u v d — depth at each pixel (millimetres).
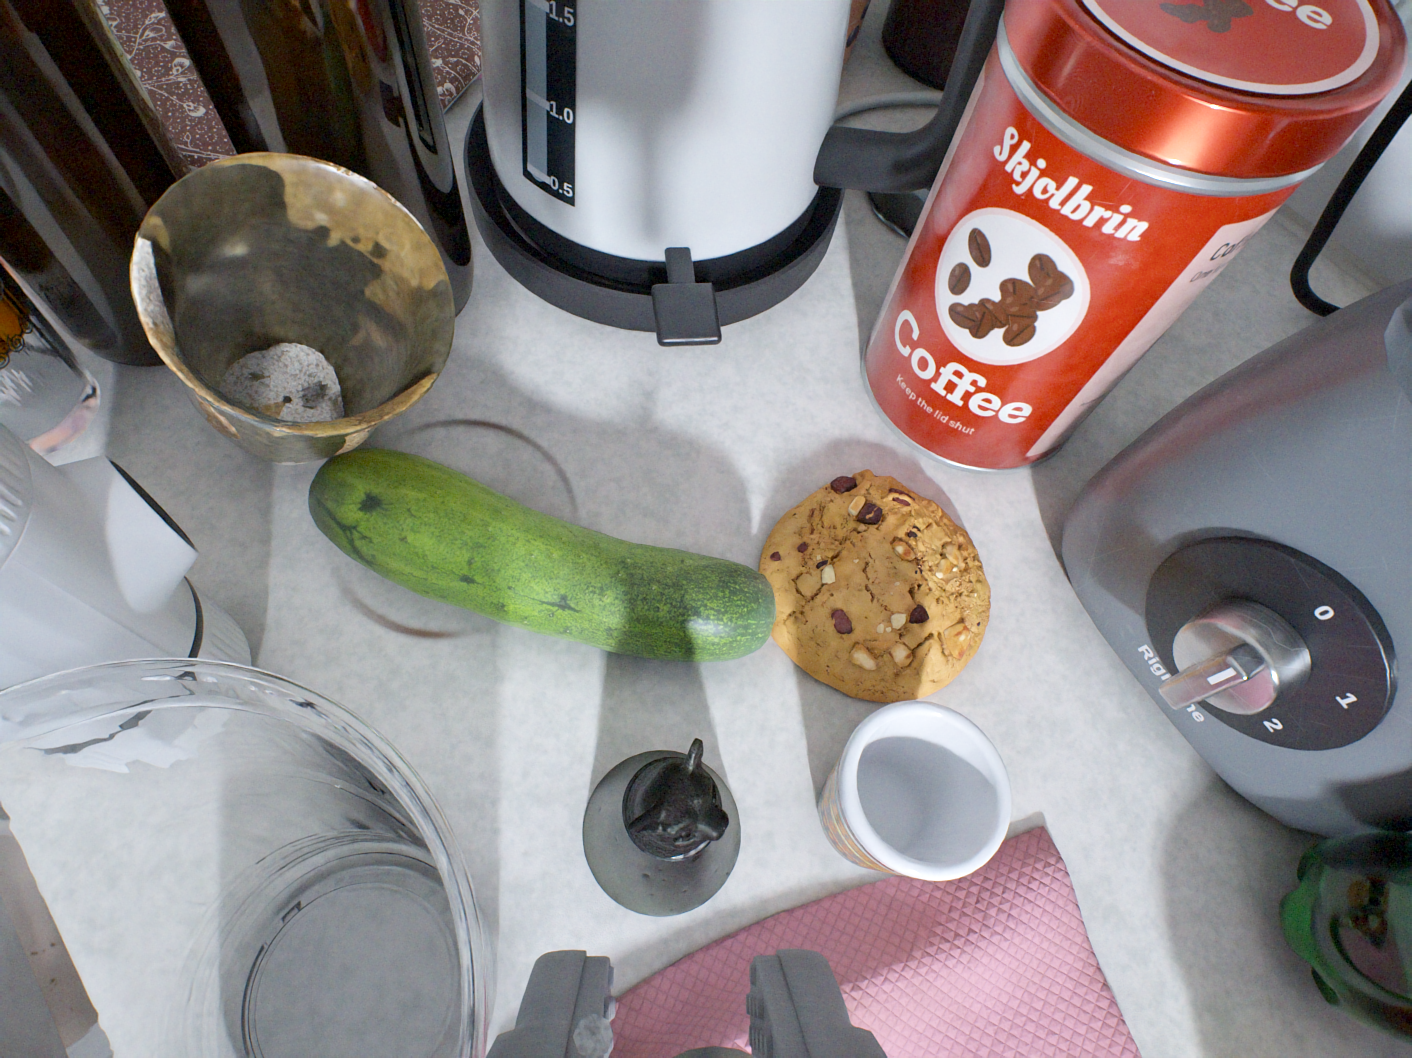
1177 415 274
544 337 358
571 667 294
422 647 292
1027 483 347
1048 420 312
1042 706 304
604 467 332
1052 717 302
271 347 310
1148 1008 262
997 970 256
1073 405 306
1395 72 205
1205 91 195
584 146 301
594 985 104
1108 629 303
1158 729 304
